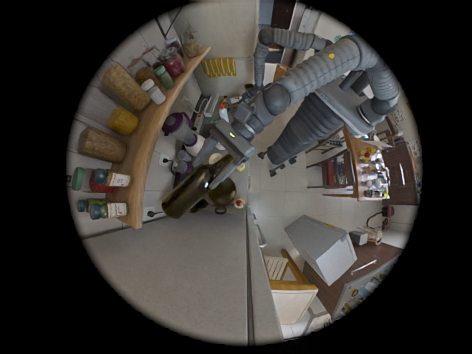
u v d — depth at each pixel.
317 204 1.508
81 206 0.110
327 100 0.338
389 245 0.713
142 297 0.073
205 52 0.407
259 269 0.226
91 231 0.139
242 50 0.477
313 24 0.639
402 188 0.960
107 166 0.227
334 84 0.328
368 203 1.448
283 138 0.905
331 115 0.429
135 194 0.218
